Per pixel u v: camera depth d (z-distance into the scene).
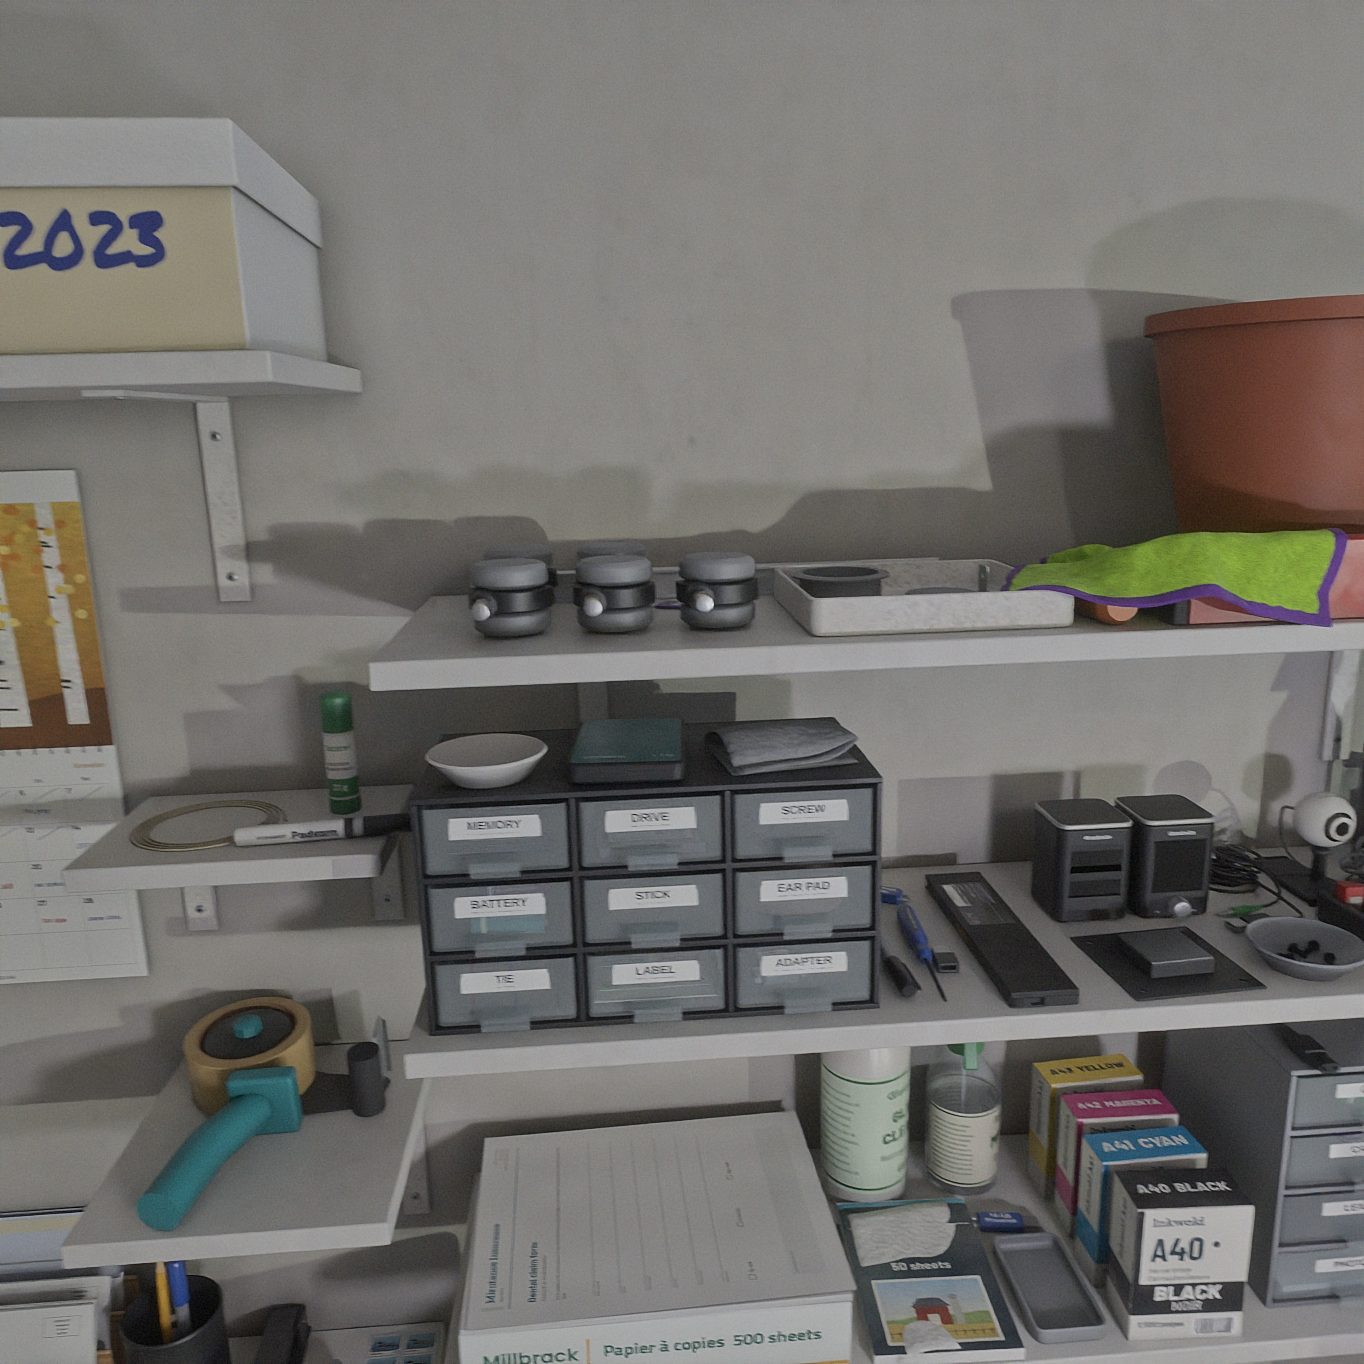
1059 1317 0.845
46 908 0.942
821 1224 0.871
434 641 0.719
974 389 0.908
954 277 0.887
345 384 0.814
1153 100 0.868
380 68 0.823
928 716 0.968
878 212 0.871
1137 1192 0.819
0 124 0.596
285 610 0.907
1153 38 0.858
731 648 0.675
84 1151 1.002
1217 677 0.980
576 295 0.869
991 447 0.919
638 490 0.906
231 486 0.877
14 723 0.906
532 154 0.844
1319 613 0.700
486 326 0.869
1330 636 0.701
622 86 0.838
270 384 0.662
